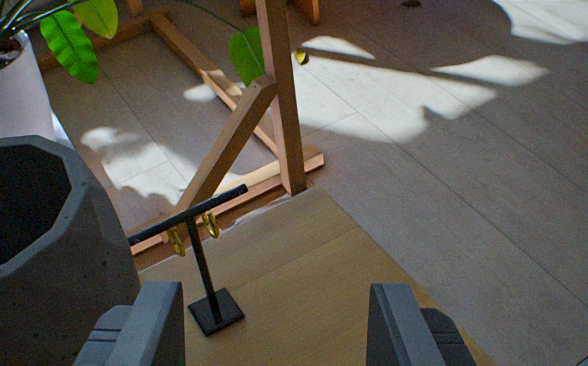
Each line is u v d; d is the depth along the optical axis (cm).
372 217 159.8
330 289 50.2
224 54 216.6
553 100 184.8
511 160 169.1
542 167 166.2
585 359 75.2
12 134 148.1
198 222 162.1
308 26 224.1
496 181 164.3
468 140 176.0
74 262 33.1
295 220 55.5
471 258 148.1
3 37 146.4
